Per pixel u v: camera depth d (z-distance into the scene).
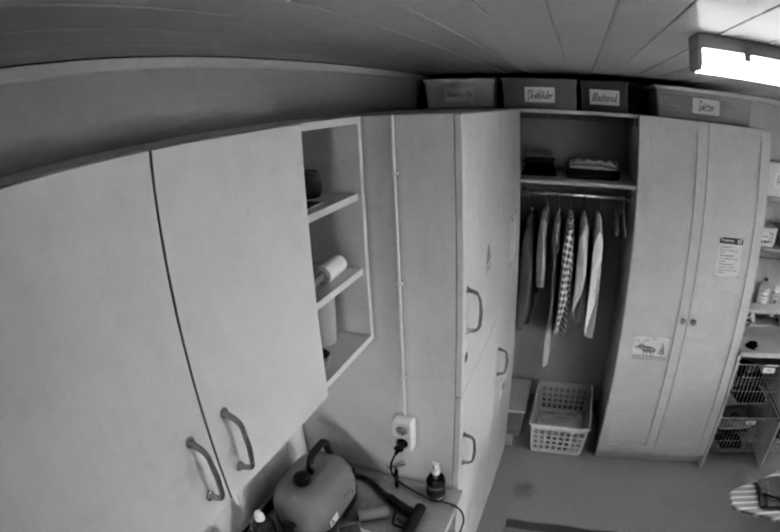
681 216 2.081
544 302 3.095
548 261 2.810
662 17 0.665
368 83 1.984
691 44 0.782
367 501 1.455
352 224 1.305
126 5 0.473
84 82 0.755
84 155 0.789
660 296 2.239
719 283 2.086
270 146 0.843
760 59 0.687
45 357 0.436
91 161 0.509
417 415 1.455
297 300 0.975
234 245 0.775
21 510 0.368
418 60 1.738
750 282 2.001
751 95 2.150
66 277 0.467
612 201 2.729
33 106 0.651
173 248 0.642
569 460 2.717
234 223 0.770
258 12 0.677
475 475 1.833
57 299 0.455
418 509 1.368
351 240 1.322
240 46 1.008
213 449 0.742
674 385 2.328
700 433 2.341
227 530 1.241
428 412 1.435
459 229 1.221
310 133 1.267
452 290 1.279
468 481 1.690
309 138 1.273
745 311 2.051
